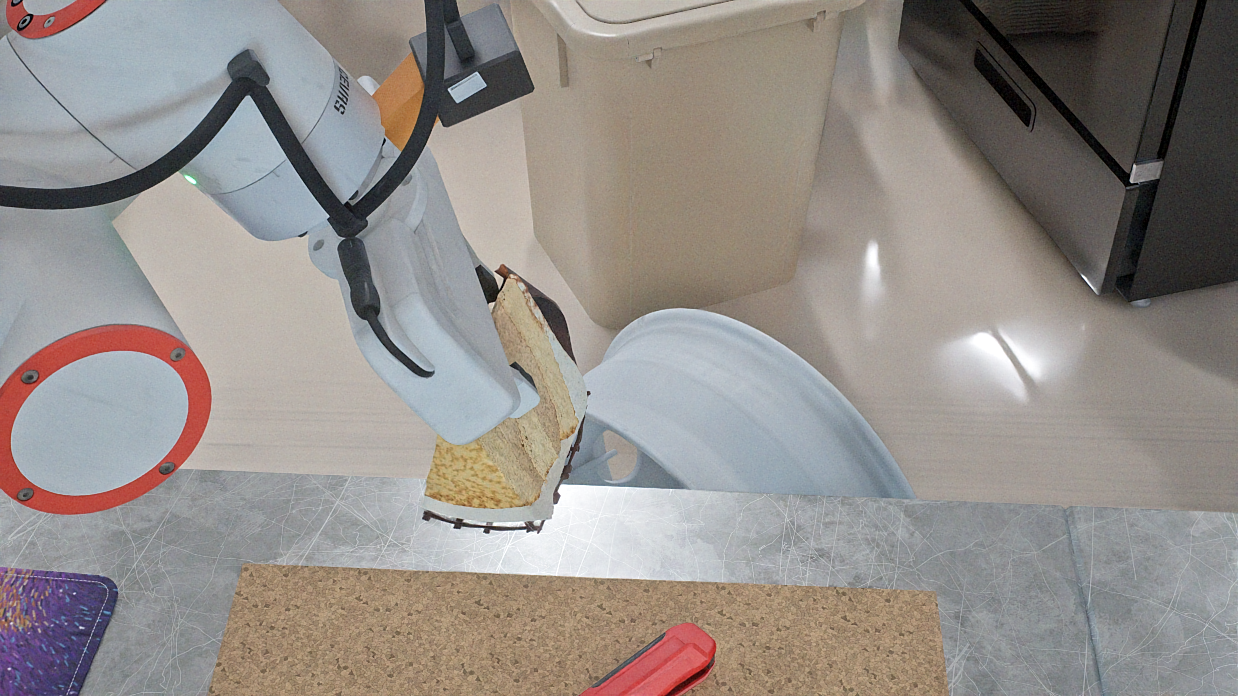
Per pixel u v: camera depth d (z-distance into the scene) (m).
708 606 1.165
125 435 0.621
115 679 1.115
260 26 0.693
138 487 0.638
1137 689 1.122
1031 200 2.796
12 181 0.653
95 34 0.655
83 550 1.197
